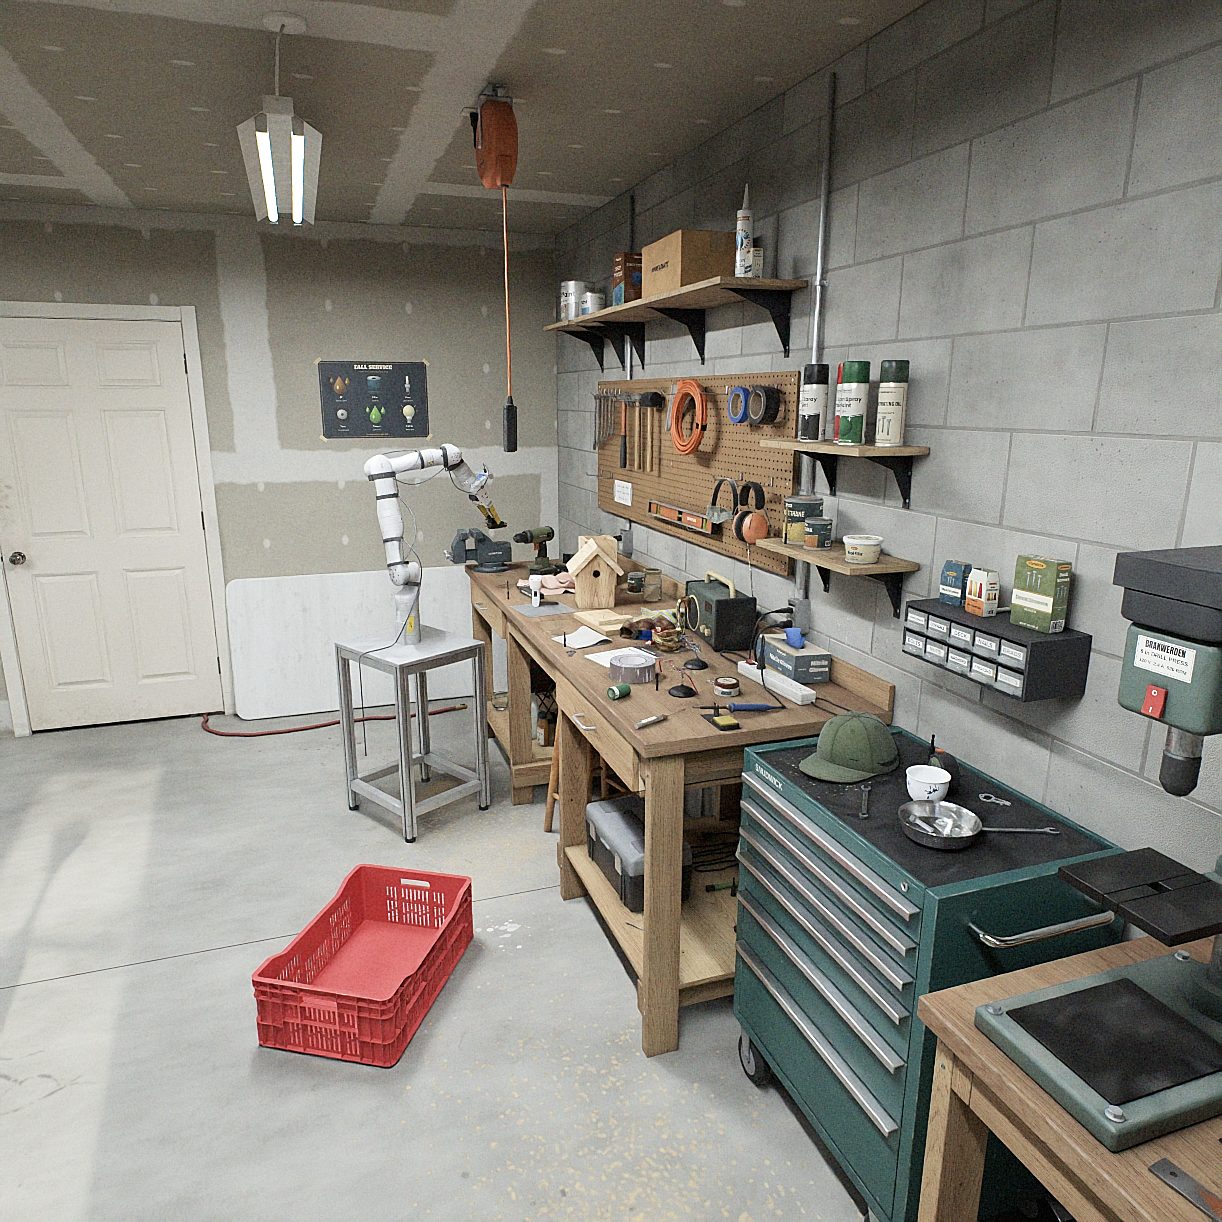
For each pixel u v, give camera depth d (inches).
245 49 87.60
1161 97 57.29
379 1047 88.40
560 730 112.55
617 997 99.14
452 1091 85.67
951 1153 53.29
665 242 108.41
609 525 168.64
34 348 161.56
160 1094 85.26
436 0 76.76
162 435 171.97
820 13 79.27
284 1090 85.77
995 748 76.06
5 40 85.46
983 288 73.25
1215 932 42.21
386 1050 88.31
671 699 92.28
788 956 76.23
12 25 82.02
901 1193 63.01
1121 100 60.02
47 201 155.57
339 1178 76.11
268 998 89.71
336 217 169.08
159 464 172.72
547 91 99.50
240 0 76.80
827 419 96.35
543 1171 76.82
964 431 76.63
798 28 82.48
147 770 159.38
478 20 80.82
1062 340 66.14
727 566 122.30
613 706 90.17
